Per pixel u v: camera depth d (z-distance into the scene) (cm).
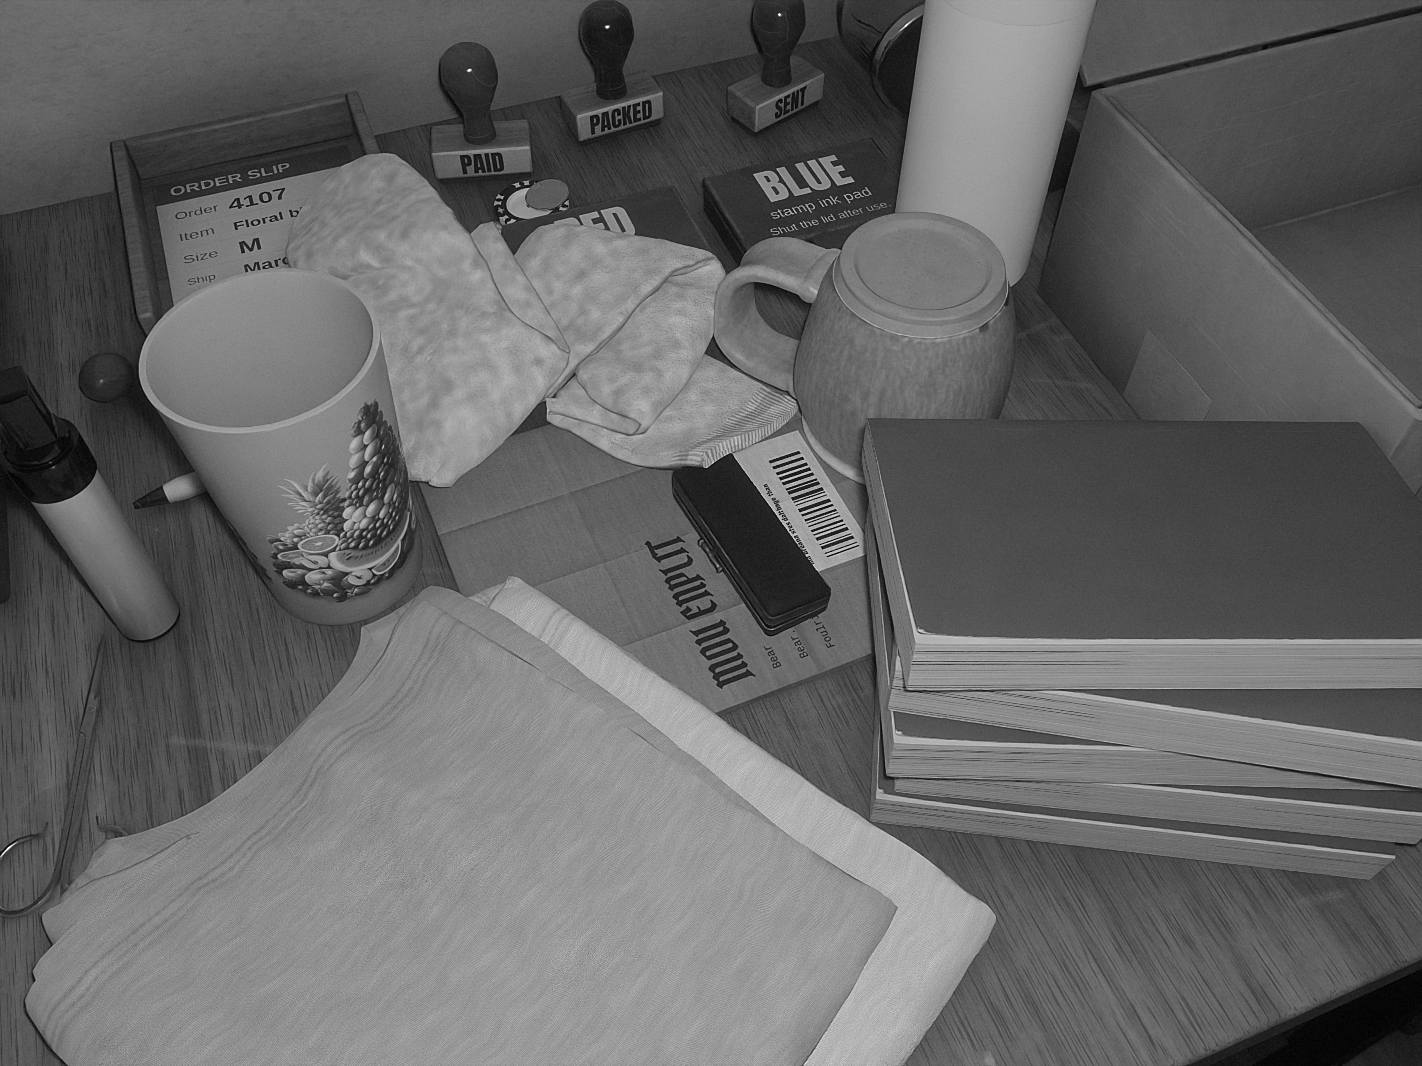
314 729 44.5
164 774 46.3
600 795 42.6
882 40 68.1
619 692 45.9
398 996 38.5
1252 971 42.0
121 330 61.0
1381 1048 124.7
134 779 46.2
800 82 70.5
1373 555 38.8
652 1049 37.8
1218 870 44.2
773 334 58.1
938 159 53.8
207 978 39.0
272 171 66.6
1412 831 41.5
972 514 39.6
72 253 64.5
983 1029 40.8
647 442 54.9
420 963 39.3
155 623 49.2
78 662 49.3
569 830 41.7
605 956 39.4
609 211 63.5
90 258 64.3
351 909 40.5
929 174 54.7
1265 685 37.1
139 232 60.4
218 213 64.4
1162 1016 41.1
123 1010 38.2
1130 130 52.2
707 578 51.5
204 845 42.5
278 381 48.2
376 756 43.4
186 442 41.4
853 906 39.7
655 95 69.9
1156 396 55.7
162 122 68.1
